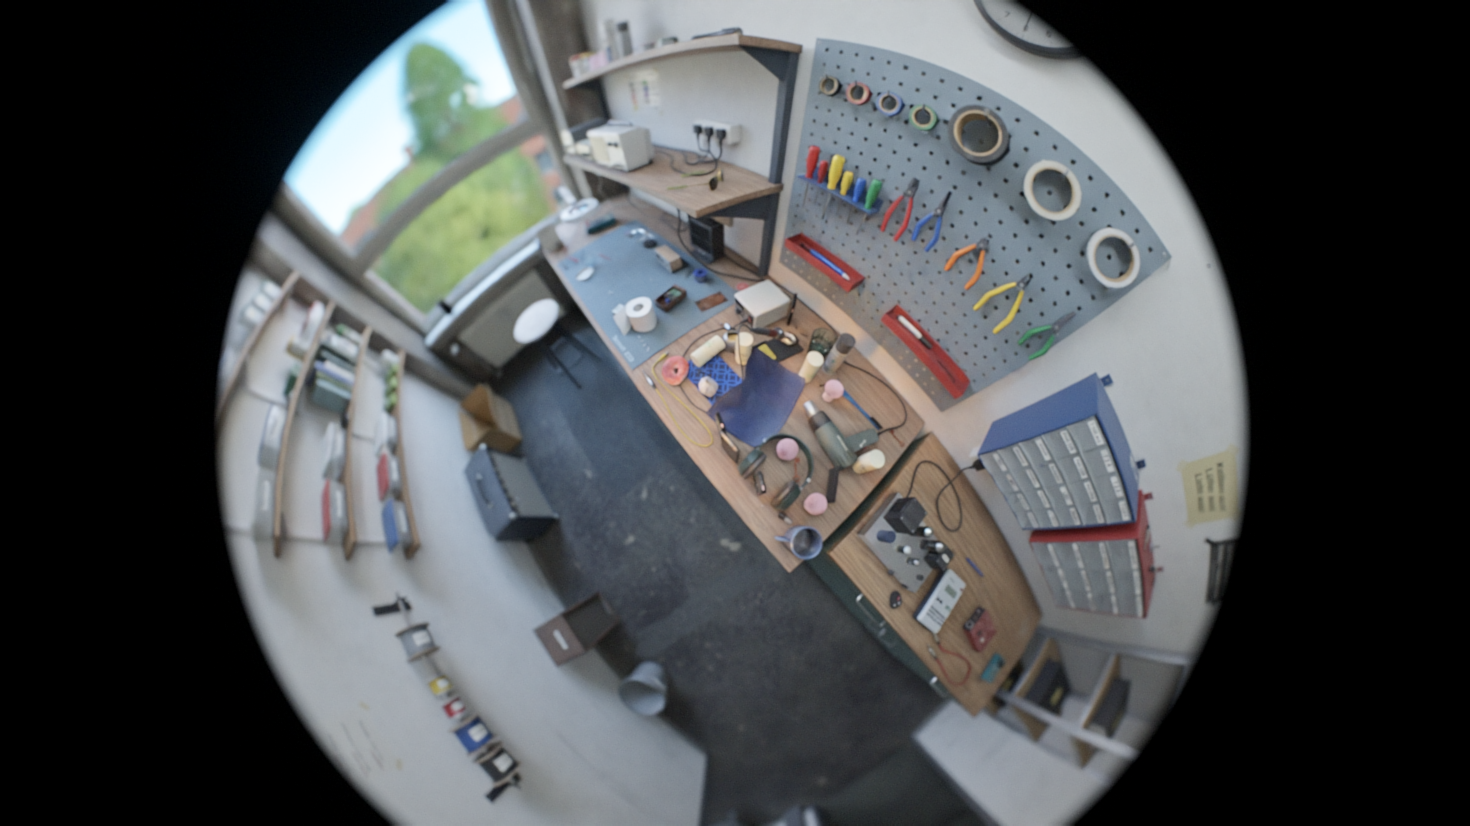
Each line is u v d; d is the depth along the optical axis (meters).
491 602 0.839
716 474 0.733
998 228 0.256
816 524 0.694
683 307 0.903
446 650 0.450
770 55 0.205
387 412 0.684
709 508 1.568
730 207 0.588
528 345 1.932
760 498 0.715
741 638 1.331
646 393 0.803
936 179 0.285
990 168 0.191
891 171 0.342
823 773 0.928
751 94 0.371
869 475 0.733
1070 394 0.278
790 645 1.313
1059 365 0.298
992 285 0.344
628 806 0.394
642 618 1.355
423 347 1.072
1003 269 0.301
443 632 0.494
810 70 0.238
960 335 0.489
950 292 0.444
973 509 0.694
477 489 1.119
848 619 1.355
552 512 1.496
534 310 1.275
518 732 0.425
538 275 1.554
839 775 0.906
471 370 1.637
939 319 0.516
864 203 0.448
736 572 1.457
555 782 0.328
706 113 0.503
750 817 0.753
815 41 0.161
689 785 0.682
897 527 0.607
